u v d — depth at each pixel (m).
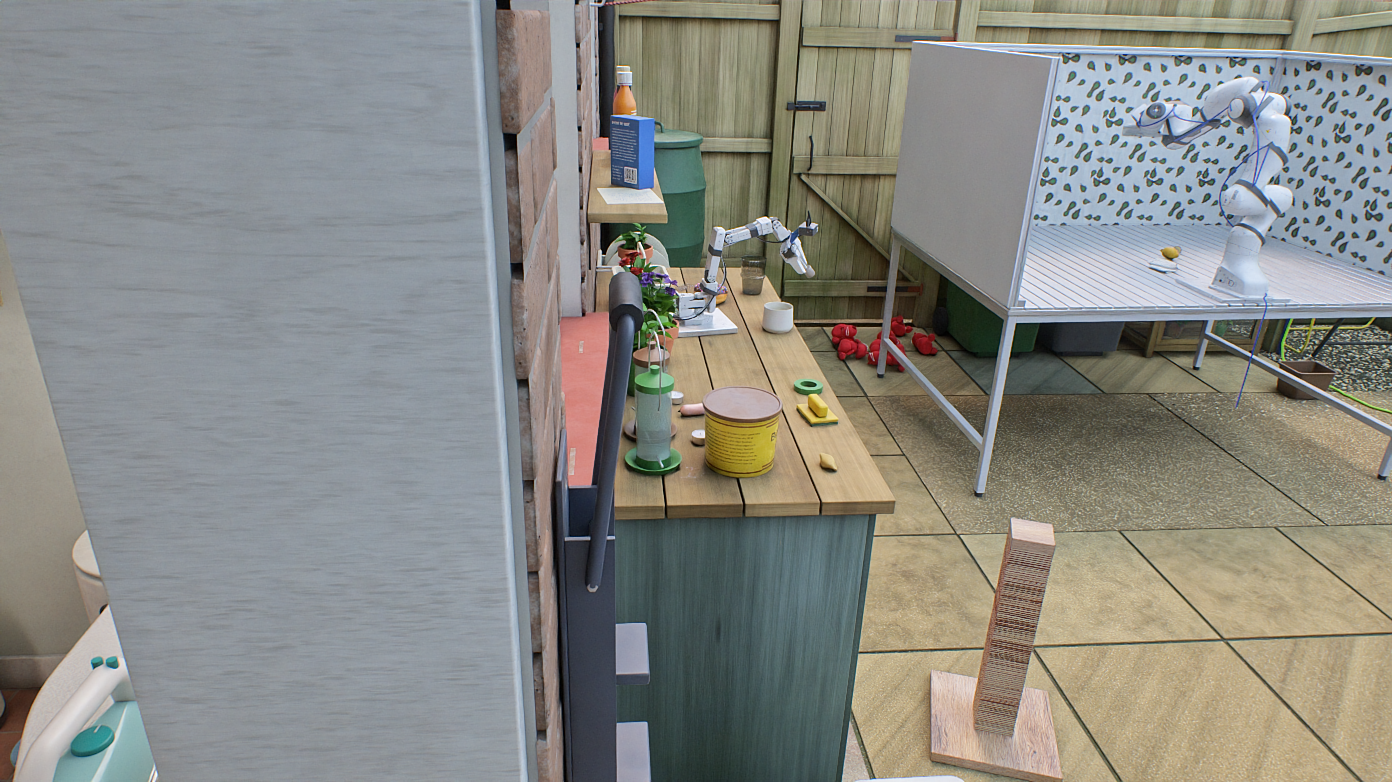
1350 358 4.993
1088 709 2.401
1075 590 2.896
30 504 2.167
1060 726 2.340
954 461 3.704
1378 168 3.674
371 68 0.460
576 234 1.782
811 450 1.801
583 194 1.755
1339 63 3.848
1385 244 3.651
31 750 0.887
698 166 4.345
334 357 0.521
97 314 0.499
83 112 0.456
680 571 1.674
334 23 0.450
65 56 0.445
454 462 0.555
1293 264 3.778
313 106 0.465
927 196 3.794
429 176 0.484
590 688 0.830
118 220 0.479
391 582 0.586
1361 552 3.151
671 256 4.389
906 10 4.546
